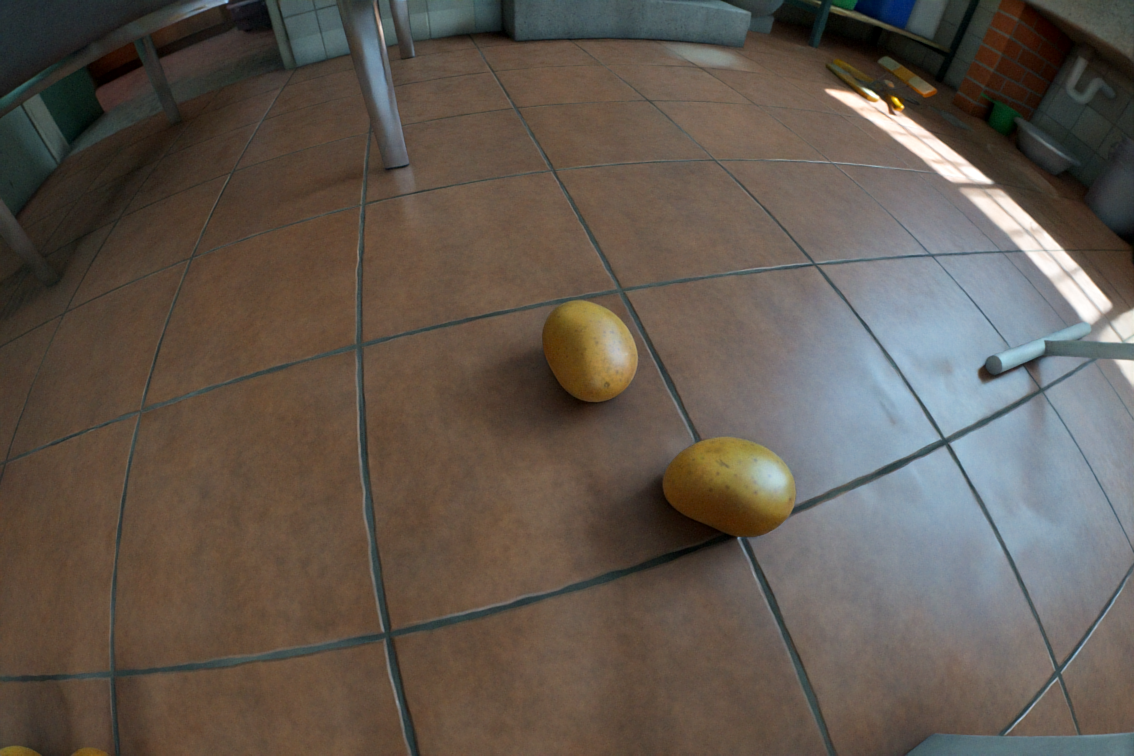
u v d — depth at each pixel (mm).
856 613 272
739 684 248
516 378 361
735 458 267
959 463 340
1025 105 1120
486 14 956
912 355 407
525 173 533
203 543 269
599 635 263
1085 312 520
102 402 324
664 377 369
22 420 302
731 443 279
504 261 436
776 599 277
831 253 487
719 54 980
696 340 393
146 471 292
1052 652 243
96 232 493
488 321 392
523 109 656
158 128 743
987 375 403
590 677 249
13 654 184
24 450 284
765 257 467
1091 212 883
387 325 385
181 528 272
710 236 480
